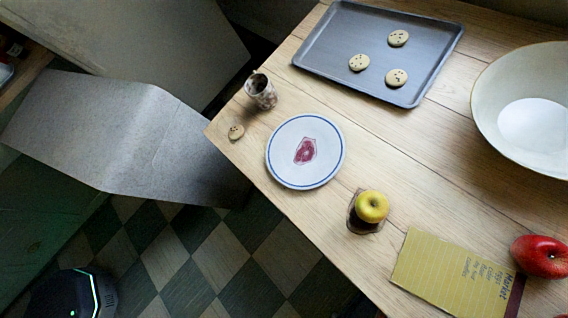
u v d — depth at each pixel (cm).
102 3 102.0
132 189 76.5
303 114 68.0
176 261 150.3
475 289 44.4
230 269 137.5
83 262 173.8
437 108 58.7
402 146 58.2
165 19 122.6
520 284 42.5
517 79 52.0
